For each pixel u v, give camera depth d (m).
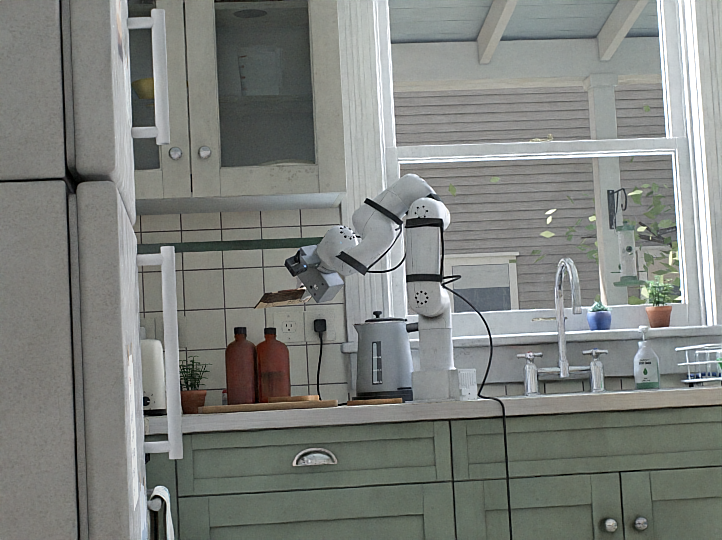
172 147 3.866
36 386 1.913
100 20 1.962
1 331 1.915
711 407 3.702
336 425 3.625
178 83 3.909
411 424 3.623
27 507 1.899
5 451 1.902
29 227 1.930
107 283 1.933
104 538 1.905
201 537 3.550
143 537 2.277
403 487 3.608
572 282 3.993
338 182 3.929
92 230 1.937
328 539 3.587
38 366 1.915
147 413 3.785
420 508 3.608
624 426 3.676
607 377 4.284
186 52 4.224
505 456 3.592
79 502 1.918
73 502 1.906
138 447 2.260
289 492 3.580
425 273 3.606
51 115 1.945
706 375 4.018
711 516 3.686
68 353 1.921
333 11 3.968
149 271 4.172
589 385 4.174
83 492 1.919
